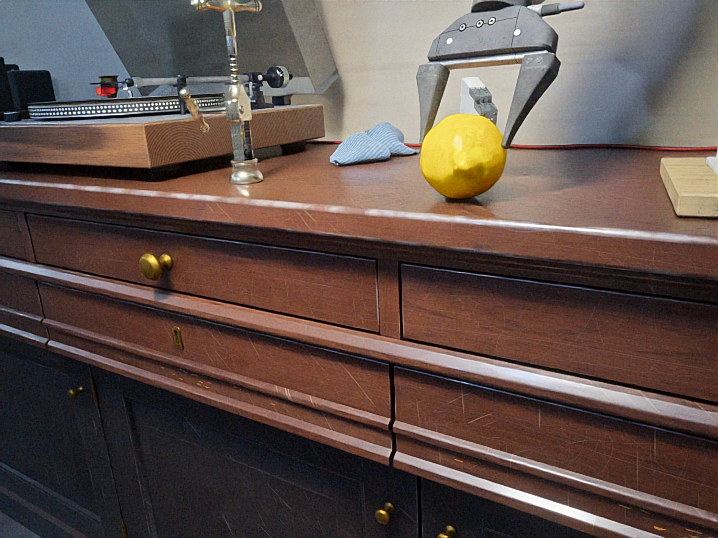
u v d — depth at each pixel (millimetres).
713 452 430
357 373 593
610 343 448
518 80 476
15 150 821
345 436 627
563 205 470
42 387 1100
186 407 867
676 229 385
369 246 517
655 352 432
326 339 585
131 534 1078
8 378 1168
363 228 501
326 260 573
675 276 389
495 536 639
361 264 552
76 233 791
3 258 911
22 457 1245
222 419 828
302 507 792
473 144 467
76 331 854
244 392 698
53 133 761
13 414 1205
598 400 452
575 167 652
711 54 744
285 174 709
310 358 622
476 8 514
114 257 761
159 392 893
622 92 810
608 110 825
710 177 460
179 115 794
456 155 466
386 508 694
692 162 535
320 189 597
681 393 431
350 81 1031
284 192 590
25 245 871
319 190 591
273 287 622
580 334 458
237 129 635
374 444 609
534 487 520
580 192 517
